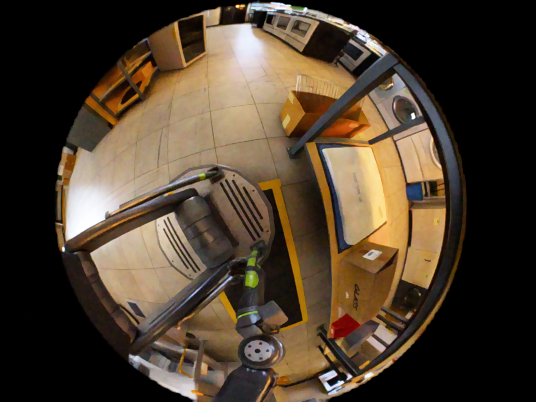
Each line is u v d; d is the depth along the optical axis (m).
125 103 0.431
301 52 0.840
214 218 0.411
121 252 0.570
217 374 0.413
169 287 0.641
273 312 0.100
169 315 0.162
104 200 0.536
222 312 0.694
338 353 0.396
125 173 0.592
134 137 0.596
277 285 0.752
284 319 0.100
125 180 0.594
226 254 0.369
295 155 0.778
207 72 0.685
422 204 0.890
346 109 0.291
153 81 0.574
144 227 0.627
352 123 0.604
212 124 0.705
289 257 0.766
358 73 0.953
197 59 0.653
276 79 0.783
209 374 0.384
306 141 0.576
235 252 0.472
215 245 0.357
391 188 0.980
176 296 0.243
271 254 0.747
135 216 0.204
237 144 0.729
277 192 0.759
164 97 0.629
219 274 0.324
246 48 0.745
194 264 0.444
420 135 0.498
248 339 0.115
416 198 0.896
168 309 0.183
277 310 0.101
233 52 0.720
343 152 0.585
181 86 0.651
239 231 0.476
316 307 0.805
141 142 0.614
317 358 0.853
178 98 0.655
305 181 0.790
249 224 0.482
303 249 0.783
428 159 0.508
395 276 1.064
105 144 0.503
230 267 0.283
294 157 0.777
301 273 0.781
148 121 0.616
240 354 0.090
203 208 0.369
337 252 0.603
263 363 0.073
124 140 0.572
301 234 0.781
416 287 0.634
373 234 0.658
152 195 0.263
